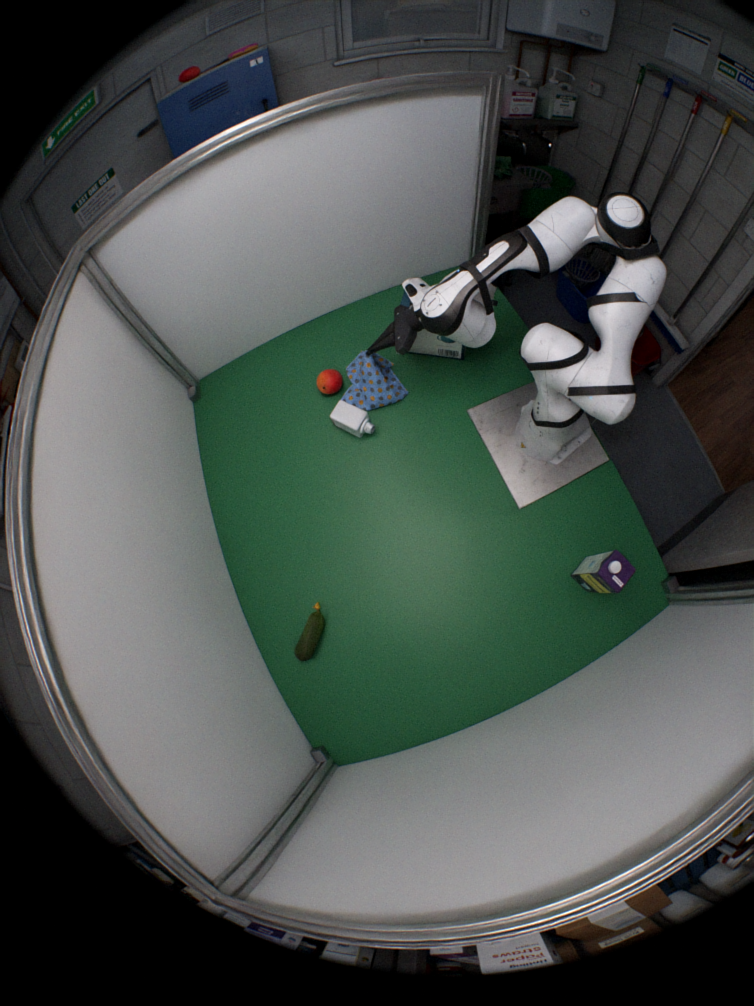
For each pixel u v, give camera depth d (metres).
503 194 1.352
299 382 1.067
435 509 0.959
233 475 0.966
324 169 0.664
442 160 0.784
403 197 0.863
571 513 0.965
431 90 0.546
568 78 1.113
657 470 1.848
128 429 0.602
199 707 0.434
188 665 0.487
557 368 0.671
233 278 0.816
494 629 0.863
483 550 0.929
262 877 0.135
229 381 1.066
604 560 0.757
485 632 0.860
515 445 1.012
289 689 0.777
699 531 1.410
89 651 0.239
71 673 0.168
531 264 0.637
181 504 0.765
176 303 0.752
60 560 0.260
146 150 0.626
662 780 0.253
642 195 1.354
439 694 0.801
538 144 1.610
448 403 1.056
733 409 2.009
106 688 0.229
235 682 0.611
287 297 0.999
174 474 0.779
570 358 0.648
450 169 0.825
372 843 0.306
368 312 1.157
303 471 0.979
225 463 0.976
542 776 0.415
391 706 0.783
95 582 0.335
